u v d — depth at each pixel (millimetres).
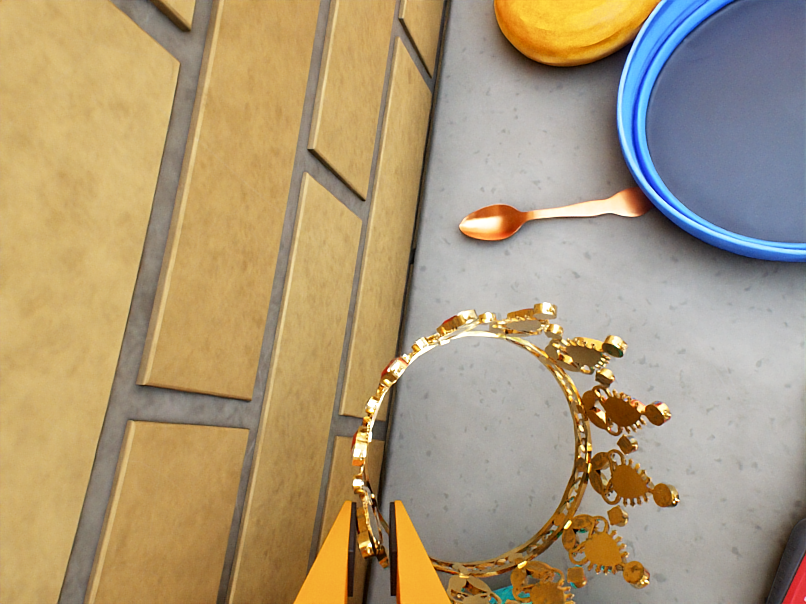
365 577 402
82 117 185
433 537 385
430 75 447
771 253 331
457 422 395
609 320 379
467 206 423
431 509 389
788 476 336
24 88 169
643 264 379
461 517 382
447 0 473
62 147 180
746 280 361
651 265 378
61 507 188
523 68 430
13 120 167
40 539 183
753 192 365
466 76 443
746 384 350
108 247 196
